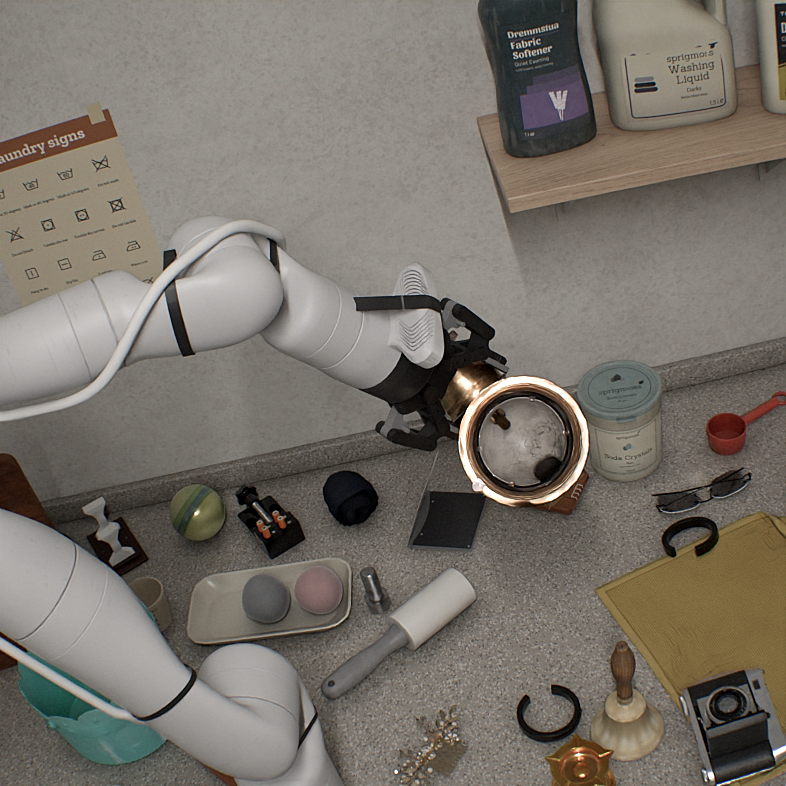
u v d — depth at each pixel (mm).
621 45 1095
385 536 1438
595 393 1382
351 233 1359
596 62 1242
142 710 816
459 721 1183
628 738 1089
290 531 1442
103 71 1192
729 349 1526
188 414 1511
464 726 1176
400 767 1150
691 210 1379
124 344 728
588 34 1219
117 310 734
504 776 1113
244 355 1459
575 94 1122
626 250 1409
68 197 1286
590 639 1233
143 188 1291
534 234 1383
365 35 1199
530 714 1170
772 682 1124
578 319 1471
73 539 1561
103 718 1153
